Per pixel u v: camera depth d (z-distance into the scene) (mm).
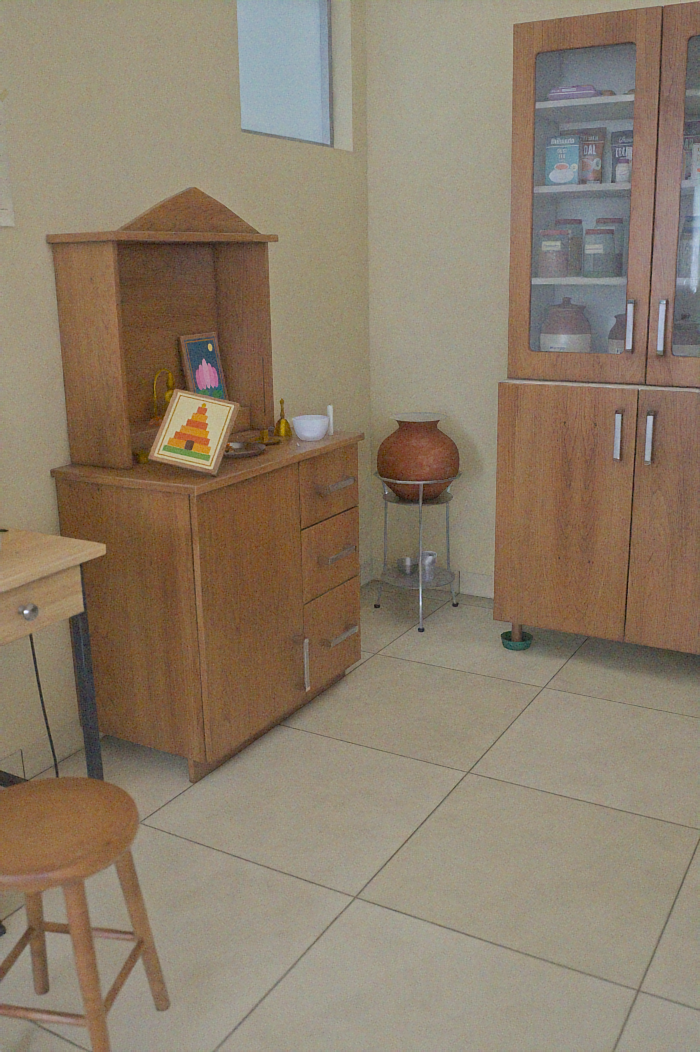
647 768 2555
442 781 2516
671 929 1929
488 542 3826
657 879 2091
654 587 3020
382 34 3550
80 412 2497
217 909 2024
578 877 2106
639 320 2931
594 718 2844
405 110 3577
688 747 2660
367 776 2548
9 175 2275
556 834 2269
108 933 1700
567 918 1973
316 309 3514
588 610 3147
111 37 2499
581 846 2219
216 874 2143
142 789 2500
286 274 3324
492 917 1983
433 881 2105
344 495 2908
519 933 1932
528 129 2959
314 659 2865
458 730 2790
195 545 2330
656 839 2238
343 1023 1706
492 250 3540
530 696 2998
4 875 1403
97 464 2509
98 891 2086
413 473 3419
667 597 3006
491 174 3475
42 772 2590
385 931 1948
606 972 1816
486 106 3425
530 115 2946
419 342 3772
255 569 2546
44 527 2507
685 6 2660
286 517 2646
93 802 1596
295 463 2654
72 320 2437
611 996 1754
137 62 2592
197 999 1769
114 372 2407
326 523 2835
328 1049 1648
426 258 3675
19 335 2363
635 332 2945
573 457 3053
